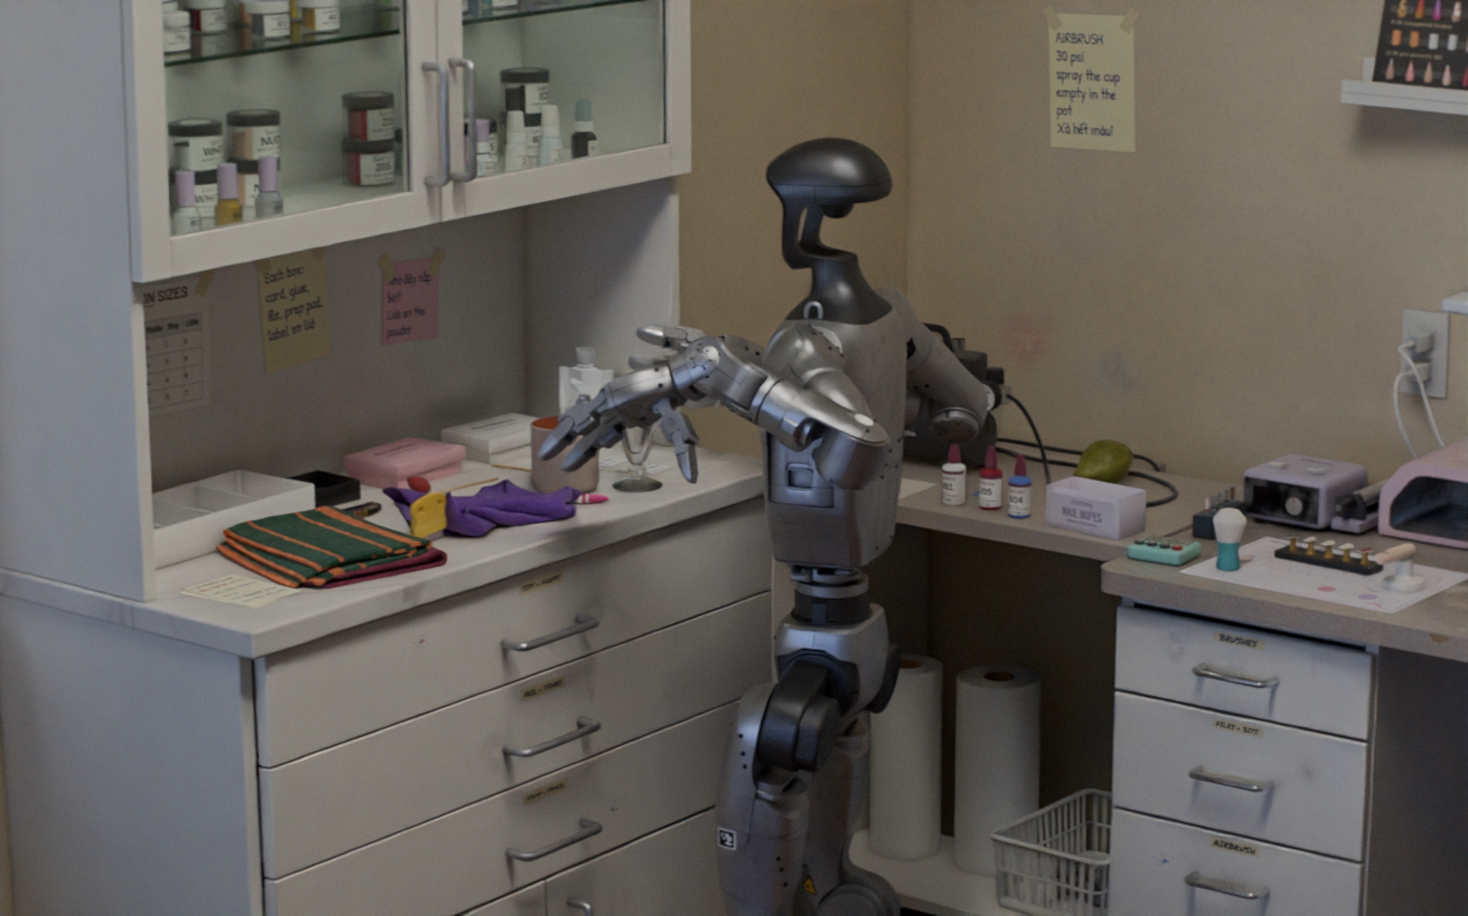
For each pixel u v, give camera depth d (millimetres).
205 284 3880
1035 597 4996
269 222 3590
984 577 5047
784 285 4790
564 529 3842
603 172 4016
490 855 3811
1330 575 4152
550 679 3852
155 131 3441
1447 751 4215
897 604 5045
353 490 3965
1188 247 4723
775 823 3900
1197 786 4191
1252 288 4672
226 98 3867
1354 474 4393
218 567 3688
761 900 3935
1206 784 4182
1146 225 4759
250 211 3791
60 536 3616
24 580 3659
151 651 3558
